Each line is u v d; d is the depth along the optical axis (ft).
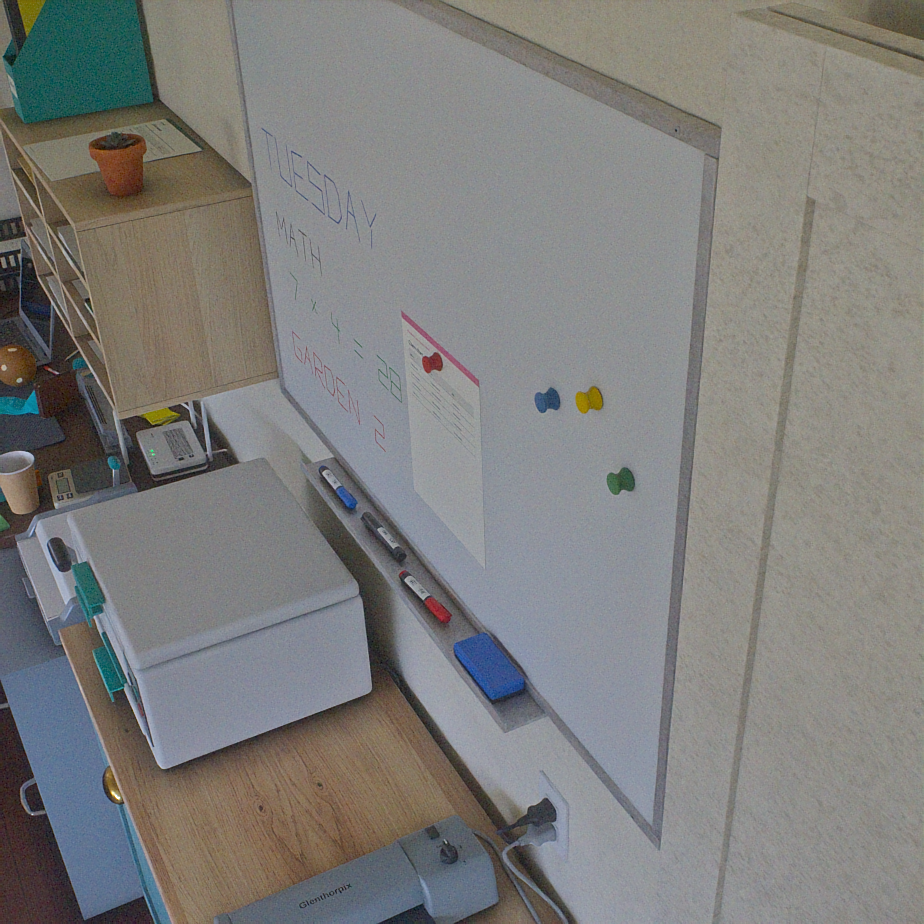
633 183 3.416
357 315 5.794
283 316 6.910
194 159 7.153
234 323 7.143
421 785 6.375
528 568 4.881
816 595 2.774
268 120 6.105
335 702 6.783
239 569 6.542
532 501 4.655
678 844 3.739
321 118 5.437
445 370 5.030
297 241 6.273
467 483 5.187
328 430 6.792
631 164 3.397
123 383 7.011
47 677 7.696
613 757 4.696
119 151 6.524
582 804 5.215
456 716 6.400
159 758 6.408
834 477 2.593
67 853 8.520
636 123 3.317
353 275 5.677
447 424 5.189
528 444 4.535
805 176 2.361
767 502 2.799
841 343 2.449
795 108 2.330
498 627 5.371
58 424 9.788
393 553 6.013
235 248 6.910
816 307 2.485
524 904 5.763
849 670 2.746
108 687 6.801
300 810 6.263
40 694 7.737
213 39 6.645
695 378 3.401
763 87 2.393
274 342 7.180
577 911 5.660
